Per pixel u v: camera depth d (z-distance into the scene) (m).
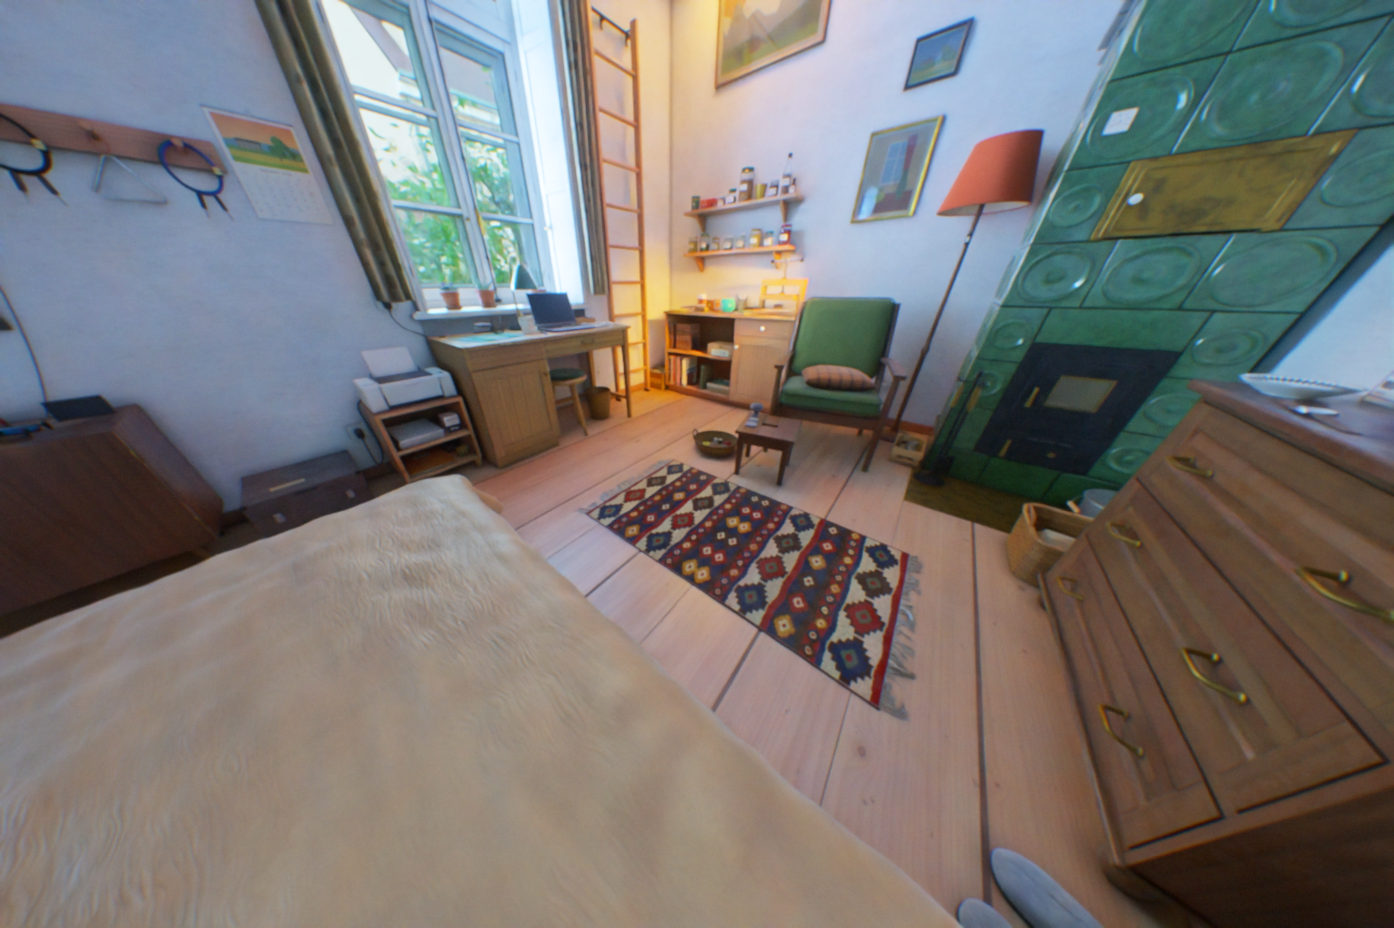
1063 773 0.730
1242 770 0.460
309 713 0.422
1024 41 1.521
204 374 1.336
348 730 0.413
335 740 0.404
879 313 2.014
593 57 1.969
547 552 1.349
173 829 0.334
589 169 2.159
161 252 1.184
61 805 0.347
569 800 0.348
